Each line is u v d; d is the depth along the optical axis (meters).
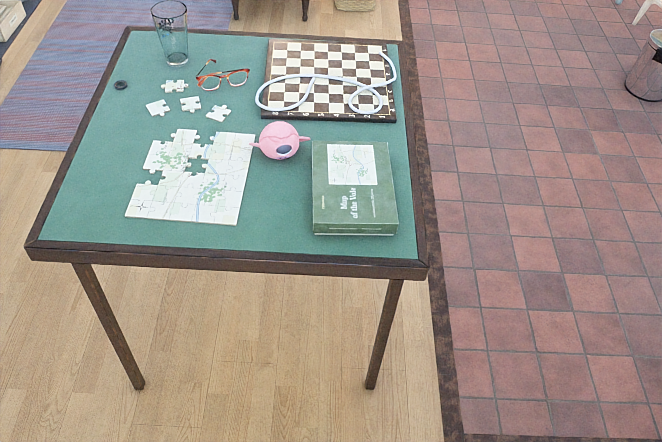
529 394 1.722
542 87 2.735
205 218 1.170
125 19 2.933
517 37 3.012
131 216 1.164
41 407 1.622
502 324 1.877
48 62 2.668
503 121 2.553
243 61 1.533
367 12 3.096
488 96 2.666
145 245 1.124
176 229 1.153
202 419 1.626
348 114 1.389
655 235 2.160
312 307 1.884
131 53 1.534
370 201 1.169
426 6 3.170
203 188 1.223
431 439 1.621
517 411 1.686
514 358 1.798
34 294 1.862
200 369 1.724
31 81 2.570
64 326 1.793
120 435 1.584
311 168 1.283
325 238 1.157
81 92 2.534
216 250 1.123
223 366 1.734
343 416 1.653
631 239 2.141
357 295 1.923
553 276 2.013
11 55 2.700
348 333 1.829
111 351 1.747
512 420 1.667
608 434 1.651
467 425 1.652
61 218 1.156
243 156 1.292
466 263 2.031
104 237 1.131
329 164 1.233
